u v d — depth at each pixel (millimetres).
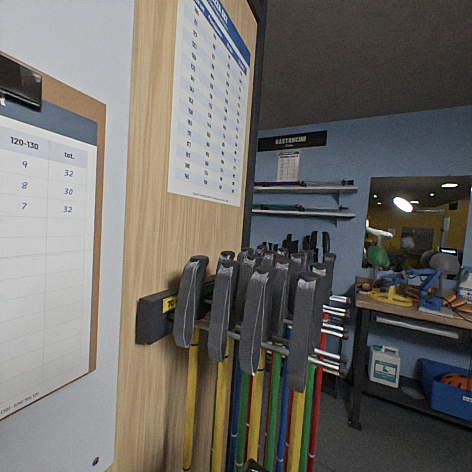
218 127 541
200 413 611
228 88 565
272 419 433
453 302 1566
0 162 192
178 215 468
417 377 1949
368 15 1097
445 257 1690
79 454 300
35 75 200
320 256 2279
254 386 338
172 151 416
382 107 1895
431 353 1905
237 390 576
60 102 227
